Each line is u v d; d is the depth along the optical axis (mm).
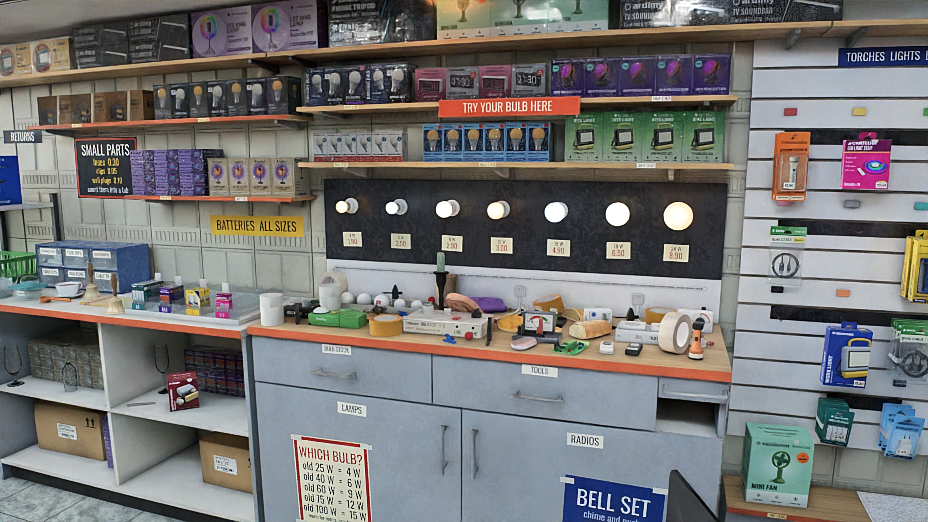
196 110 2632
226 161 2619
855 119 1993
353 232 2634
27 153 3187
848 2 1968
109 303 2469
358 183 2591
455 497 2077
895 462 2131
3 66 2916
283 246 2778
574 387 1887
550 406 1921
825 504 2099
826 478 2218
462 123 2434
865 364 1972
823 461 2208
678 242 2234
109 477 2707
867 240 2038
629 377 1830
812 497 2147
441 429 2002
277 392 2237
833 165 2035
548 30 2093
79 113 2847
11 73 2904
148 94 2757
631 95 2060
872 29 1830
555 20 2080
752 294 2180
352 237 2639
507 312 2419
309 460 2240
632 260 2295
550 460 1949
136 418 2715
